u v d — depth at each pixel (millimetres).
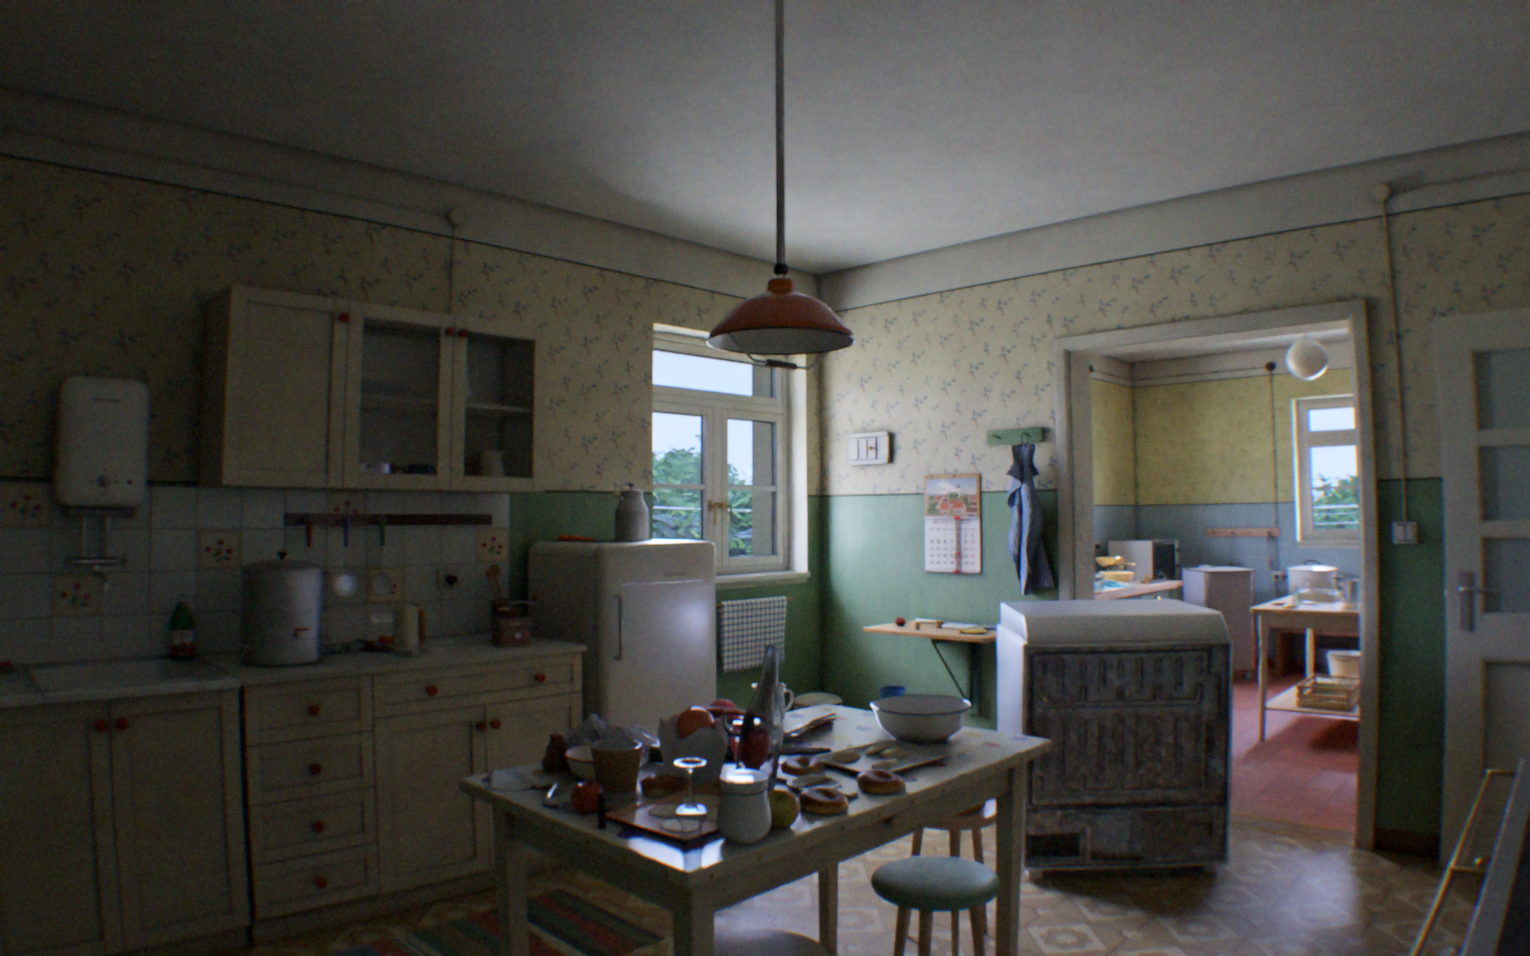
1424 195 3242
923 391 4822
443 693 3031
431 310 3657
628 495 3933
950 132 3299
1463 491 3032
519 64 2736
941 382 4749
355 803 2784
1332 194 3481
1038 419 4366
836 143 3412
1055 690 3241
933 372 4785
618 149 3447
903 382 4912
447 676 3038
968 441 4625
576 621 3588
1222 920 2759
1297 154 3376
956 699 2449
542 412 3649
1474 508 3003
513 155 3473
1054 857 3215
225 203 3085
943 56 2719
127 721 2304
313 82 2768
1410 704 3209
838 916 2941
